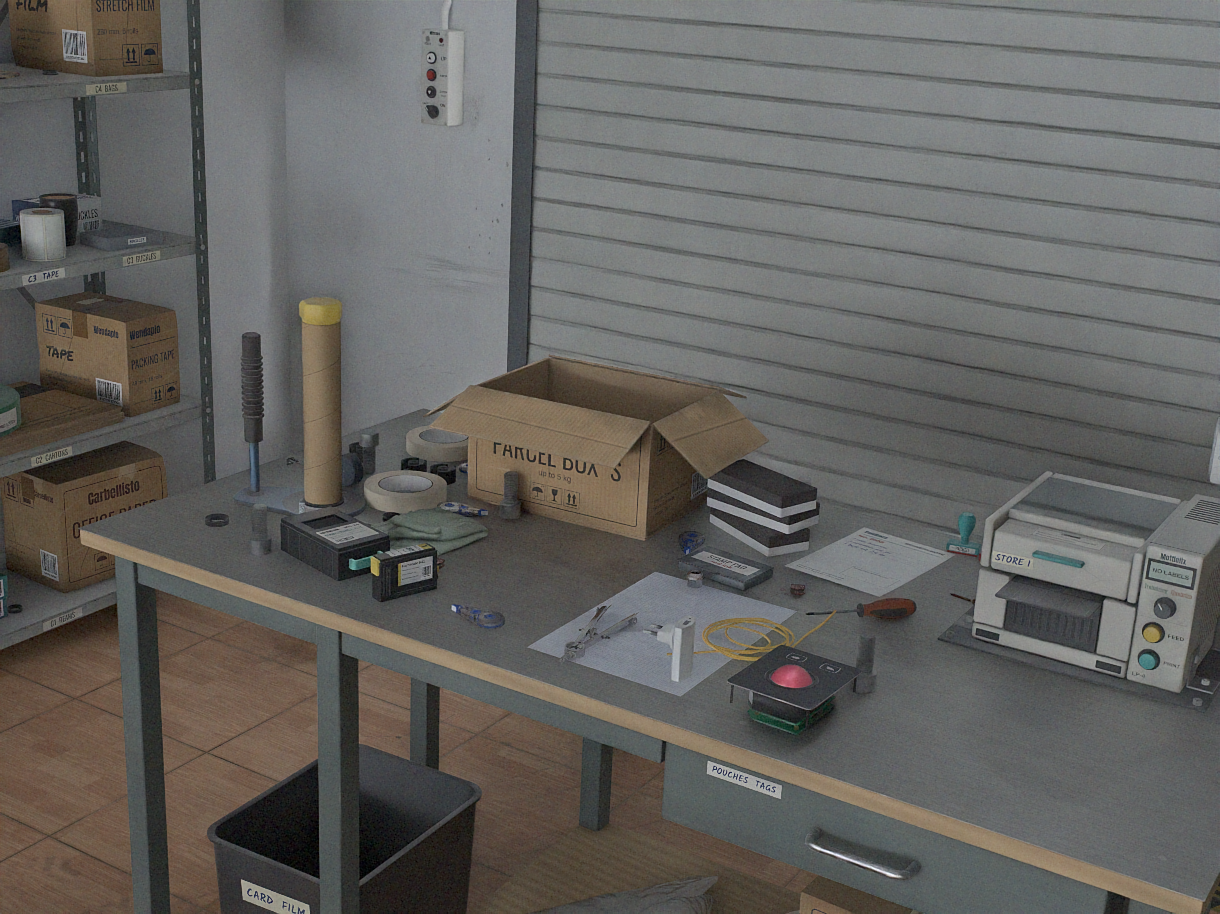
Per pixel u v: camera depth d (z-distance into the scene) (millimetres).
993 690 1857
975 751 1715
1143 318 3353
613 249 4007
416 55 4247
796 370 3822
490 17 4095
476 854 3024
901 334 3650
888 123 3545
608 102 3911
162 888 2394
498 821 3138
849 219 3651
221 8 4256
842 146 3619
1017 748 1726
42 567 3777
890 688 1849
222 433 4585
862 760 1685
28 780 3203
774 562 2202
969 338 3569
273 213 4578
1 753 3299
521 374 2452
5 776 3214
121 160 4077
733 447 2287
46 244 3471
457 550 2191
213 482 2404
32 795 3150
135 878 2384
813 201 3688
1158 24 3198
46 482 3686
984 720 1784
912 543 2290
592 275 4060
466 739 3445
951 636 1979
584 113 3962
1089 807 1614
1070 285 3419
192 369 4434
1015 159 3419
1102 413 3447
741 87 3714
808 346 3784
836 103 3605
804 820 1707
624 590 2083
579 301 4101
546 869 2629
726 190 3801
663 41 3791
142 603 2239
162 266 4265
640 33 3818
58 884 2871
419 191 4353
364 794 2678
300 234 4621
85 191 3960
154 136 4152
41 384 3898
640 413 2460
